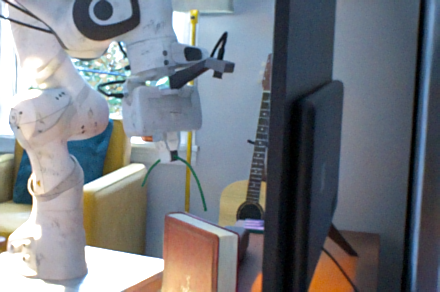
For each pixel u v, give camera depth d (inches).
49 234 71.09
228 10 135.62
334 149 76.72
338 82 82.64
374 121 98.60
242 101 146.68
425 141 76.41
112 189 129.94
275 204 50.83
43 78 72.19
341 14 98.57
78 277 71.87
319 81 74.34
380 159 98.82
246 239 86.59
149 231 154.52
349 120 99.49
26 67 71.91
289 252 54.98
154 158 152.28
